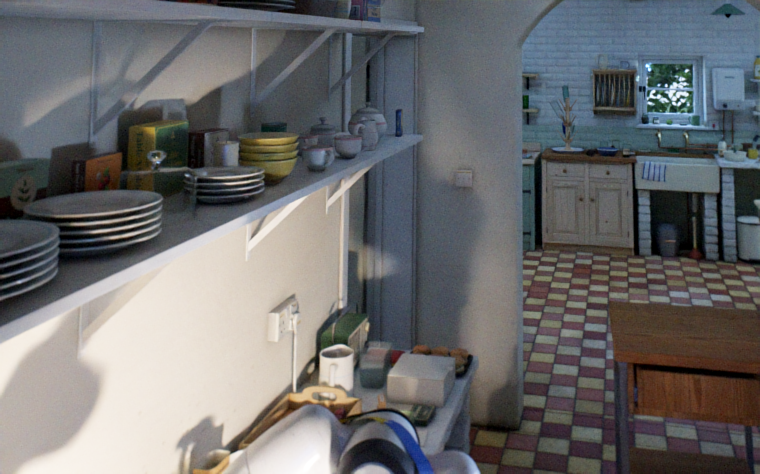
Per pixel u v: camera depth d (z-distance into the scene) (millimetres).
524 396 4584
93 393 1753
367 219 4375
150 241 1448
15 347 1535
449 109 4350
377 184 4362
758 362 2547
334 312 3162
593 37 8314
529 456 3943
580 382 4781
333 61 3152
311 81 2928
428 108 4373
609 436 4150
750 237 7454
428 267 4324
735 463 2968
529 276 6892
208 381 2218
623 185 7642
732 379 2552
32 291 1171
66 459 1678
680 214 8052
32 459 1587
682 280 6855
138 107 1893
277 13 1818
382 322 4326
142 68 1908
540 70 8399
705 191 7487
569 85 8332
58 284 1202
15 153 1525
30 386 1575
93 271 1265
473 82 4332
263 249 2541
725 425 4305
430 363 2807
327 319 3088
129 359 1872
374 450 1070
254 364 2487
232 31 2340
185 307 2099
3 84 1496
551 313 5965
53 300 1128
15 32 1524
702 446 4081
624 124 8204
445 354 3013
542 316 5898
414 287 4312
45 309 1105
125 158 1846
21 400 1554
